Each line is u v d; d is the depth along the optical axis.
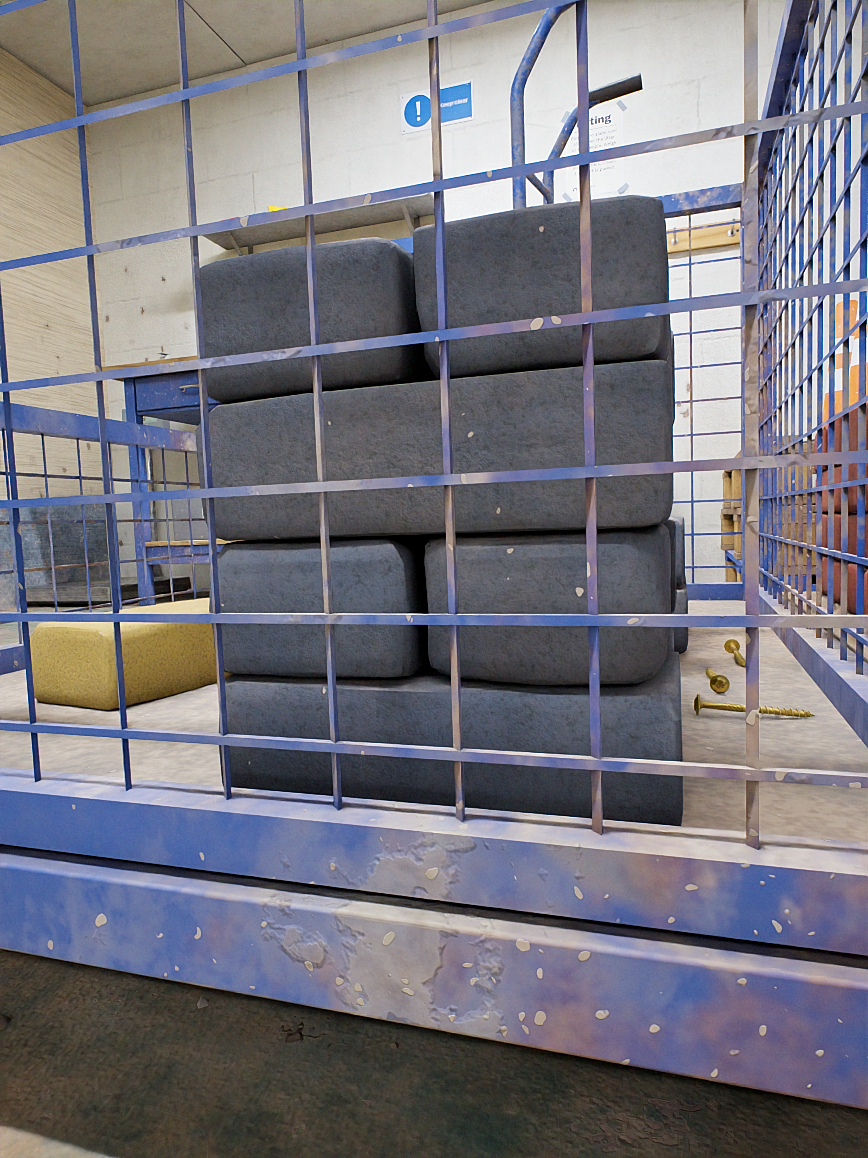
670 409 0.291
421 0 2.830
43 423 0.796
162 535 3.531
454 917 0.267
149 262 3.420
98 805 0.315
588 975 0.247
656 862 0.245
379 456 0.326
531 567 0.310
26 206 3.120
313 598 0.342
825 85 2.537
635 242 0.288
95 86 3.290
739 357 2.694
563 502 0.303
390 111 3.010
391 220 3.032
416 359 0.339
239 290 0.343
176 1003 0.456
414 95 2.970
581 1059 0.396
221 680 0.305
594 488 0.251
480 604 0.318
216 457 0.351
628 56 2.719
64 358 3.306
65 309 3.314
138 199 3.409
